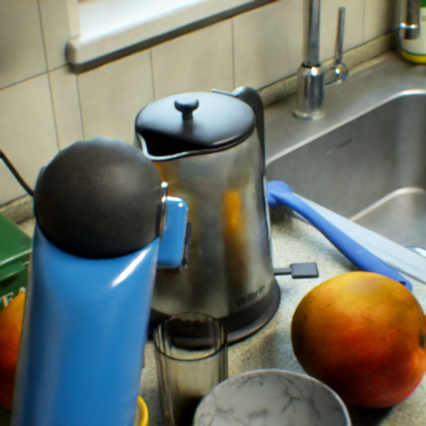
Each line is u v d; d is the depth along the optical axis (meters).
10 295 0.951
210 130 0.840
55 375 0.498
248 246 0.892
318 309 0.825
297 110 1.356
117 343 0.505
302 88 1.329
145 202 0.504
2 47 1.034
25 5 1.034
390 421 0.834
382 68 1.495
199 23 1.246
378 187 1.458
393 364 0.782
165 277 0.897
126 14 1.163
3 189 1.114
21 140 1.105
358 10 1.471
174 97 0.903
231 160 0.842
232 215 0.864
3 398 0.798
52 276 0.503
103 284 0.501
